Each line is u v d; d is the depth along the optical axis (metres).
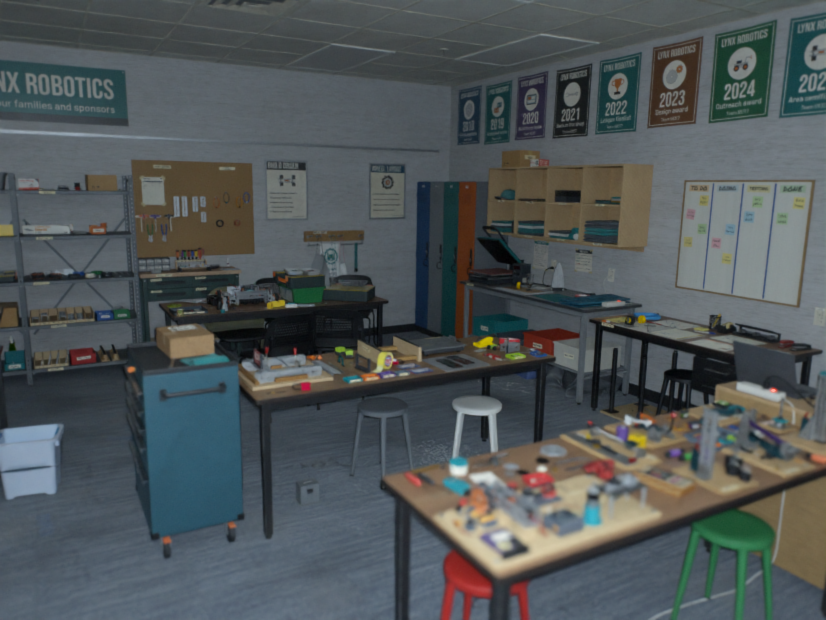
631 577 2.988
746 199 4.594
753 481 2.249
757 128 4.498
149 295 6.177
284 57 6.112
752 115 4.506
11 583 2.876
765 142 4.457
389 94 7.367
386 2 4.244
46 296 6.049
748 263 4.618
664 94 5.124
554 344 5.684
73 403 5.232
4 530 3.312
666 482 2.179
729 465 2.291
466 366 3.702
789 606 2.795
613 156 5.639
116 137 6.093
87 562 3.043
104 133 6.056
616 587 2.911
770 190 4.439
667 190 5.181
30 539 3.232
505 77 6.834
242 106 6.614
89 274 5.877
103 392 5.518
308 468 4.091
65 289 6.115
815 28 4.111
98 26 5.009
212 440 3.082
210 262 6.718
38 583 2.878
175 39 5.420
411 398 5.480
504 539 1.808
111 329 6.367
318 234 7.215
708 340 4.446
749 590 2.903
